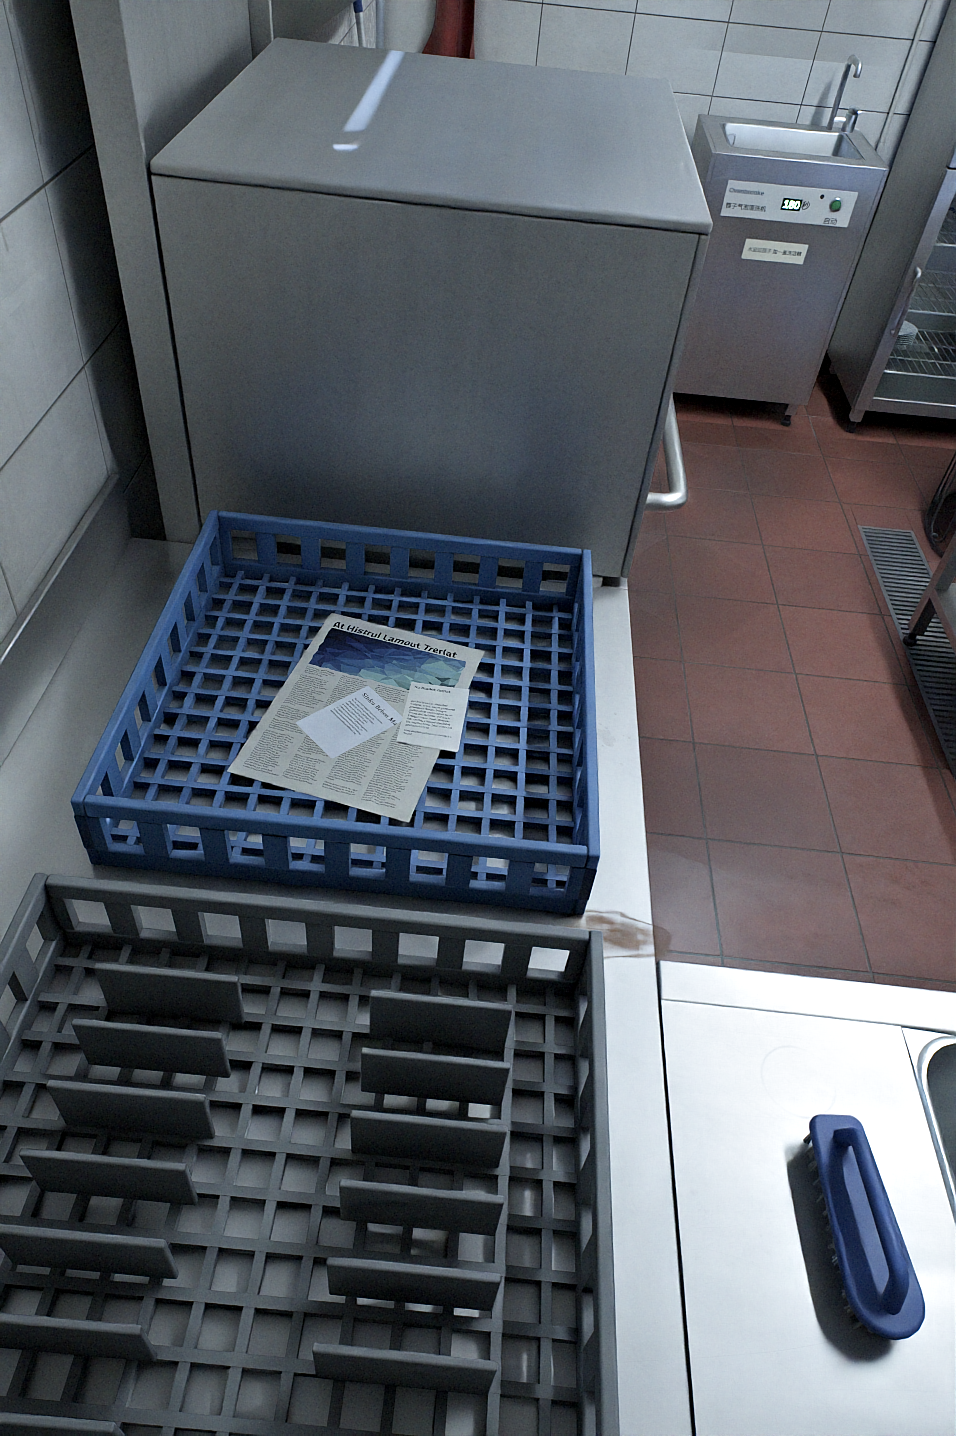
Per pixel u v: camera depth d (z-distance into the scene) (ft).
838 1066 2.889
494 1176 2.560
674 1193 2.617
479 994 2.964
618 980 3.035
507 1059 2.777
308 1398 2.220
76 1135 2.564
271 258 3.585
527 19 10.399
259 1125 2.638
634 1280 2.440
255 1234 2.449
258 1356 2.231
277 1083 2.723
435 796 3.513
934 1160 2.714
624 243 3.459
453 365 3.818
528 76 4.694
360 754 3.567
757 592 9.283
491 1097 2.638
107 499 4.152
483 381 3.855
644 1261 2.473
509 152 3.793
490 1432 2.165
